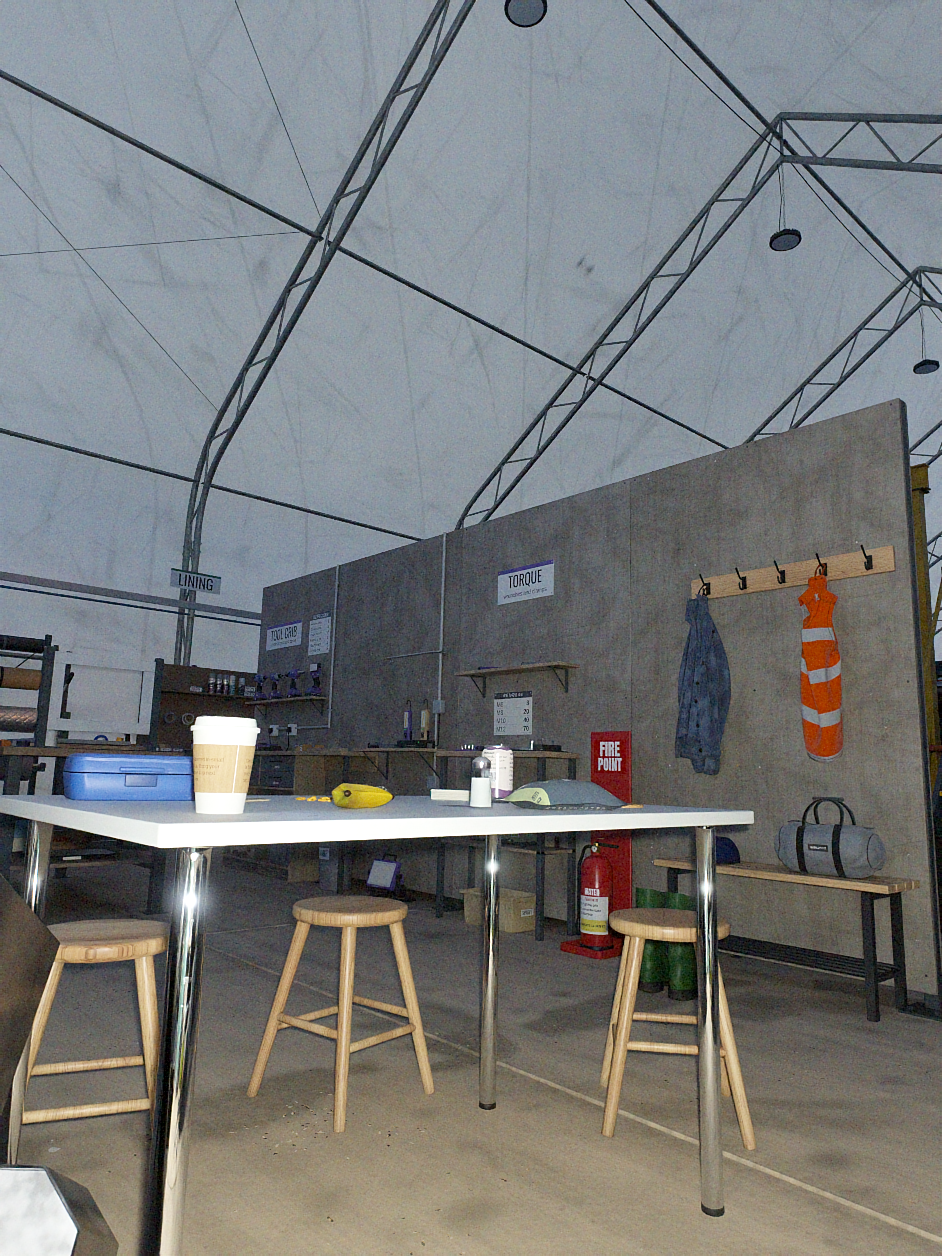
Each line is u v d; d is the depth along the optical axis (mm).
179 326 8054
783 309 10762
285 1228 1433
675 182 8757
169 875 5883
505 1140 1799
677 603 3917
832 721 3156
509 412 10458
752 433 12525
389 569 5723
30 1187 621
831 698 3170
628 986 1922
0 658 7839
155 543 8959
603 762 3970
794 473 3557
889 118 7625
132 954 1582
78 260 7264
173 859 6864
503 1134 1828
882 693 3166
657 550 4044
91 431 8435
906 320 11041
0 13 5821
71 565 8357
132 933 1685
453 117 7449
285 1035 2459
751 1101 2054
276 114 6925
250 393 8369
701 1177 1539
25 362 7775
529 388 10267
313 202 7588
